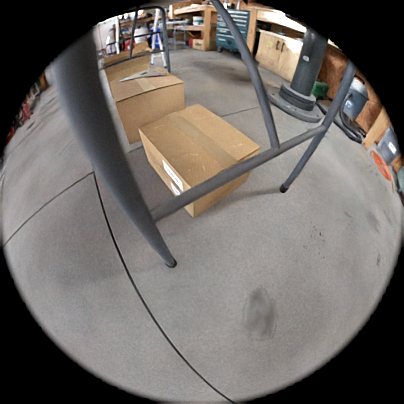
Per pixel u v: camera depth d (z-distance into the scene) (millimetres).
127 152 691
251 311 407
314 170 682
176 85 580
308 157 421
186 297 427
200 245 506
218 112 860
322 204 591
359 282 410
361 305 352
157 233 217
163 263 474
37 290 352
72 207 548
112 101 965
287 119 886
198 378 287
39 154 722
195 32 2149
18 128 1093
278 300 419
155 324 380
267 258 488
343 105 899
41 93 1904
